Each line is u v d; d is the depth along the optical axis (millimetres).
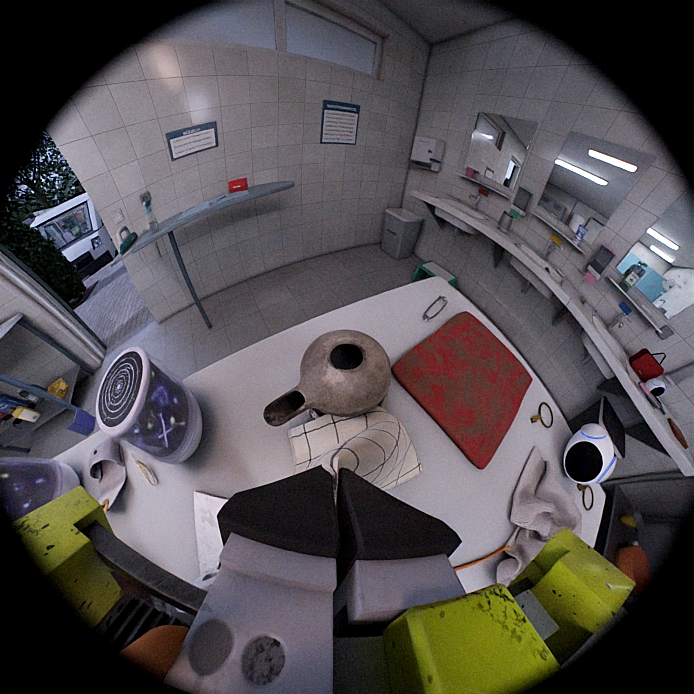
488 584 122
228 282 1671
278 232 1600
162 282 1196
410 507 53
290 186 990
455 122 830
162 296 1277
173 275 1237
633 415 512
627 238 350
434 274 1711
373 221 2041
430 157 1213
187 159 631
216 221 1177
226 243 1381
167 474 191
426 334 381
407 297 436
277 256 1789
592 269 611
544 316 1212
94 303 1562
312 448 238
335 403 212
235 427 257
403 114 978
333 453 96
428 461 253
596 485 178
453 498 220
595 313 700
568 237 722
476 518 198
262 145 868
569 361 1075
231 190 917
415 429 279
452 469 246
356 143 1173
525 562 116
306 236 1793
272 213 1421
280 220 1516
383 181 1650
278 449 249
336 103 756
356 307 404
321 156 1177
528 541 133
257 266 1743
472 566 148
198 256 1292
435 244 1937
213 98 396
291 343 345
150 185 587
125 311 1481
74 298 1472
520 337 1518
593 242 561
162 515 149
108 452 148
